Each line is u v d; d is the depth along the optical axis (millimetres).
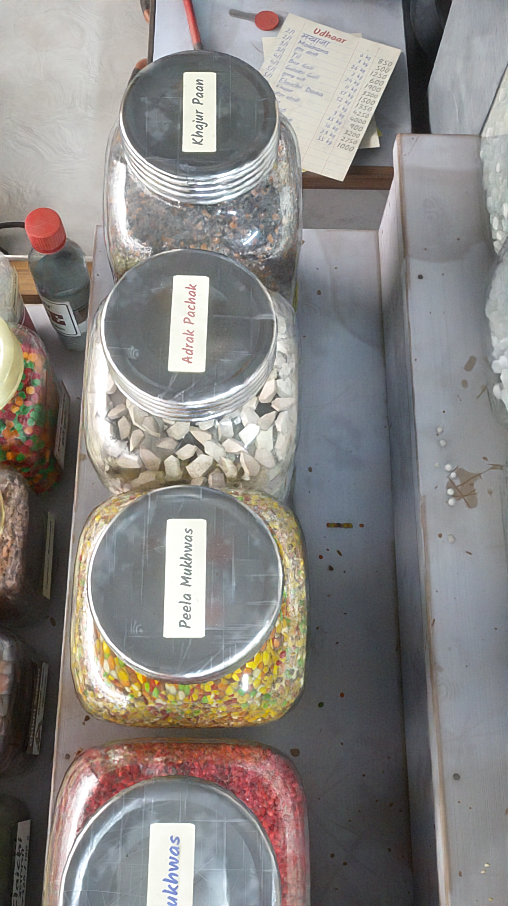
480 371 515
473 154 569
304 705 554
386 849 526
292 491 546
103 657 392
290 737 547
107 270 658
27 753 590
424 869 491
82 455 607
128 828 333
